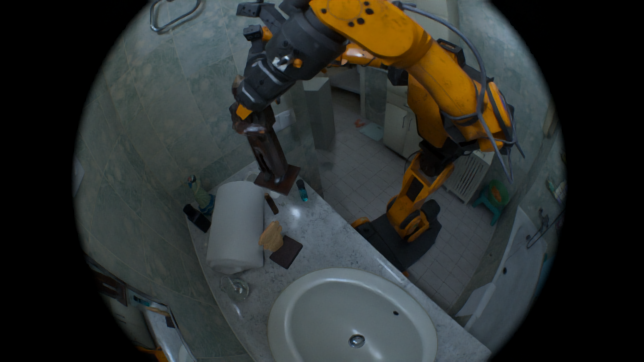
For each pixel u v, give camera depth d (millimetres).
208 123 708
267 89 249
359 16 133
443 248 1374
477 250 1264
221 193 705
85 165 142
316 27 172
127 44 221
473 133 218
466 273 1169
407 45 143
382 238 1363
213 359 246
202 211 759
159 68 421
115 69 242
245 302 539
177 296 344
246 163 955
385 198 1789
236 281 570
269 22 197
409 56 159
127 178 381
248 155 937
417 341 392
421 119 602
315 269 603
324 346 500
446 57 160
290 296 539
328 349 493
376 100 2305
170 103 542
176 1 256
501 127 188
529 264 695
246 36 349
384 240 1359
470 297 829
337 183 1975
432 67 170
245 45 603
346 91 3293
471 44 104
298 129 1046
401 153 2000
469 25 738
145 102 454
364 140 2350
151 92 452
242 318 500
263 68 227
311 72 230
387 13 121
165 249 446
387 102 1754
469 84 169
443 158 659
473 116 183
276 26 201
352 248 635
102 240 154
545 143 572
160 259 382
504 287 855
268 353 415
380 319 535
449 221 1519
